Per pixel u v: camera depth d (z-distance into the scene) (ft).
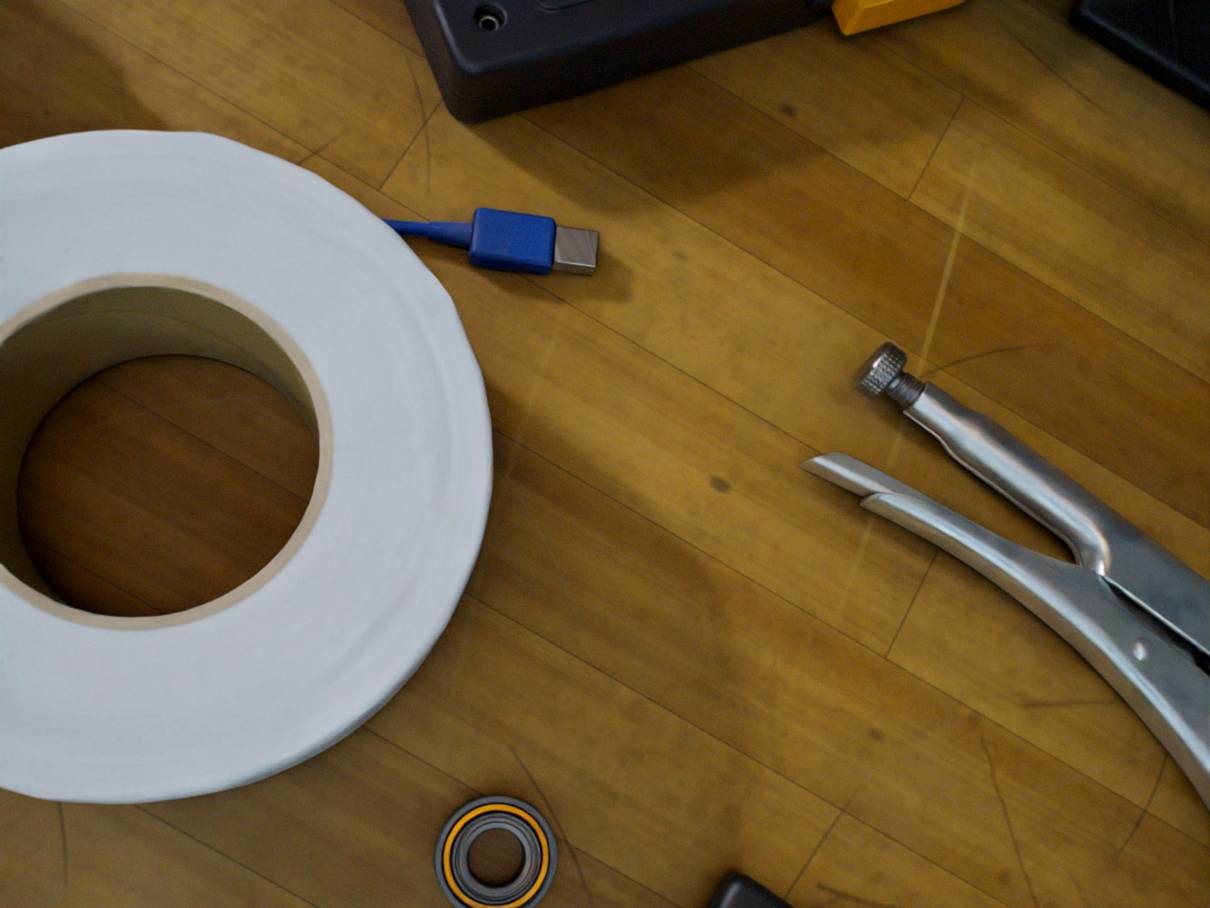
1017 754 1.167
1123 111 1.343
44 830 1.004
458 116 1.186
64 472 1.065
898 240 1.259
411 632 0.916
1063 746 1.177
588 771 1.092
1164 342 1.291
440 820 1.060
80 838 1.007
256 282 0.951
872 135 1.280
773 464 1.184
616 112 1.232
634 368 1.179
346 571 0.918
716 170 1.239
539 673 1.102
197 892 1.014
